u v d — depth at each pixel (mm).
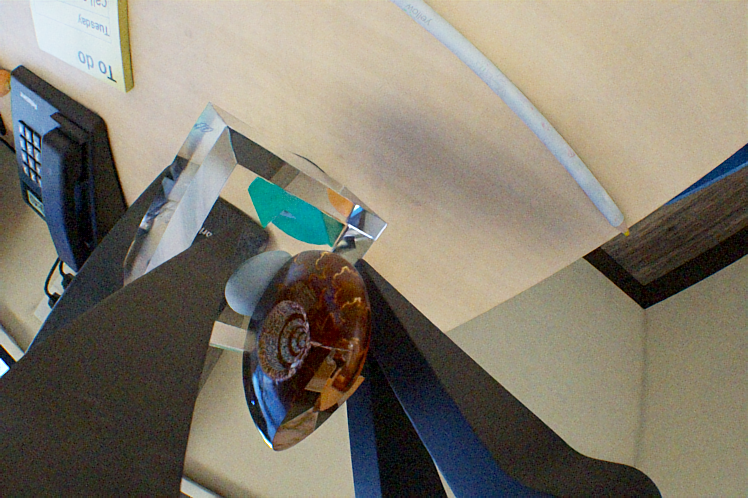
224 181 68
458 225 224
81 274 206
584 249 201
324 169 229
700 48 100
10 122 378
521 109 148
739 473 483
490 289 258
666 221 949
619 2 104
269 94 199
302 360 61
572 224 192
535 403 752
